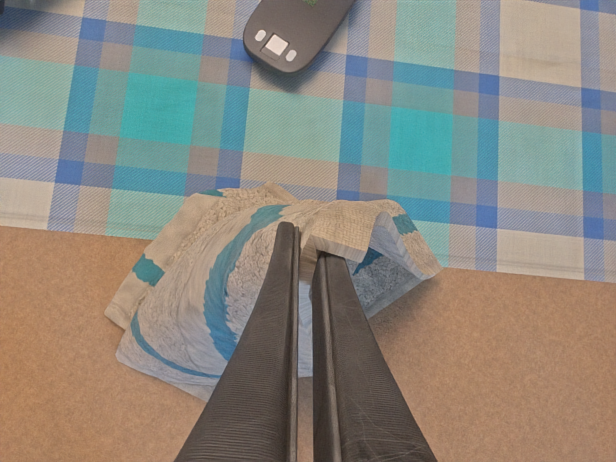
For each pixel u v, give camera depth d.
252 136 0.370
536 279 0.382
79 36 0.365
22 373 0.326
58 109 0.355
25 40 0.359
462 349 0.366
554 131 0.403
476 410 0.360
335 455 0.056
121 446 0.326
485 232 0.382
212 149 0.364
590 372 0.376
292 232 0.104
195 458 0.052
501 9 0.415
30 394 0.324
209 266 0.174
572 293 0.384
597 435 0.369
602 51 0.421
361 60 0.391
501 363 0.368
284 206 0.153
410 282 0.363
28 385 0.325
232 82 0.374
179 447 0.331
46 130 0.351
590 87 0.414
